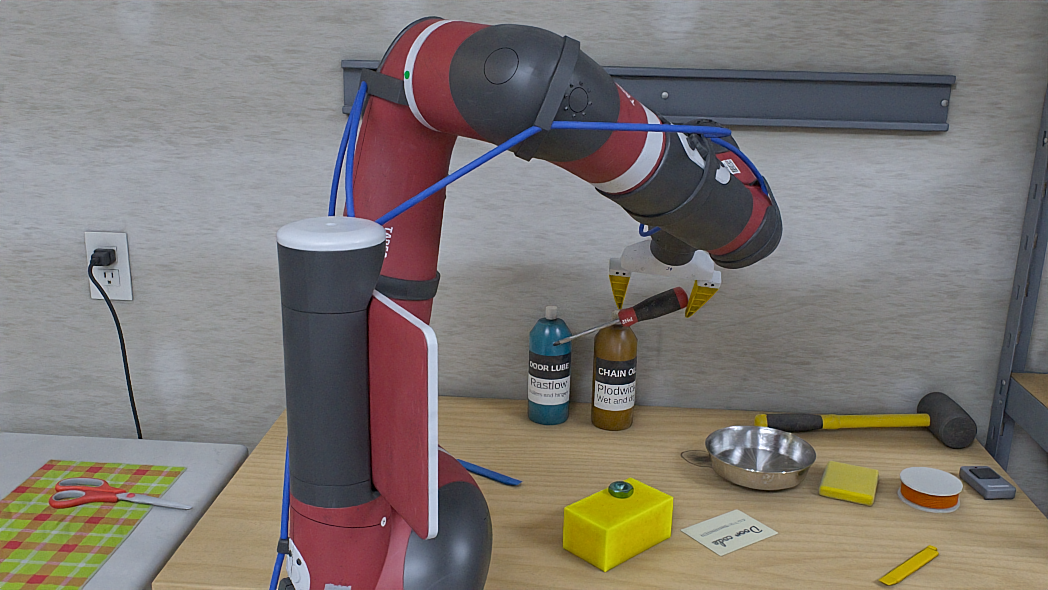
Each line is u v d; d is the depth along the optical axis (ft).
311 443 2.466
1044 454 5.164
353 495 2.511
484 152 4.934
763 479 4.232
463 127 2.825
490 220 5.030
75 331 5.380
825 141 4.794
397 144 3.033
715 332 5.110
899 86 4.677
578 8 4.704
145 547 4.086
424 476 2.265
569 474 4.448
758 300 5.044
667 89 4.761
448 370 5.281
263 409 5.428
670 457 4.639
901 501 4.267
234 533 3.895
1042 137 4.577
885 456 4.699
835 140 4.789
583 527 3.724
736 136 4.819
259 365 5.355
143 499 4.419
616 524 3.673
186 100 4.972
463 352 5.245
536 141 2.656
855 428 5.009
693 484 4.380
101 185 5.132
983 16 4.580
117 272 5.242
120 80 4.968
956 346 5.035
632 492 3.889
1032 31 4.582
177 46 4.898
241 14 4.830
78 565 3.941
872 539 3.953
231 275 5.220
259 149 5.015
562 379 4.910
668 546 3.869
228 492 4.218
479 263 5.099
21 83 5.010
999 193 4.802
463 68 2.699
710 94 4.752
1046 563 3.807
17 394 5.516
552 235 5.028
